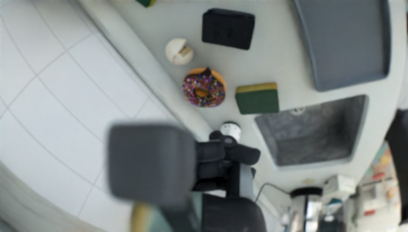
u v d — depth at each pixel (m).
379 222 1.272
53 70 0.174
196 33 0.276
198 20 0.253
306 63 0.246
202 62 0.324
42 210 0.125
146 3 0.224
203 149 0.126
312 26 0.189
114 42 0.268
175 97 0.384
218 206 0.072
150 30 0.292
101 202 0.212
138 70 0.313
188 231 0.053
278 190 0.754
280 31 0.222
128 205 0.253
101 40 0.256
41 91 0.156
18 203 0.093
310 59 0.222
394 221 0.952
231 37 0.213
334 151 0.490
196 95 0.352
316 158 0.529
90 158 0.217
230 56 0.294
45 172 0.146
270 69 0.286
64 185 0.168
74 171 0.188
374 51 0.152
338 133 0.518
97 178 0.219
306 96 0.299
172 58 0.281
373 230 1.278
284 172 0.581
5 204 0.070
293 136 0.659
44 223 0.119
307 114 0.540
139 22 0.281
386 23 0.097
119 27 0.269
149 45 0.324
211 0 0.217
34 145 0.139
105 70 0.263
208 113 0.445
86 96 0.227
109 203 0.224
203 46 0.294
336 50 0.197
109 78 0.269
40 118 0.153
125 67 0.303
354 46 0.172
